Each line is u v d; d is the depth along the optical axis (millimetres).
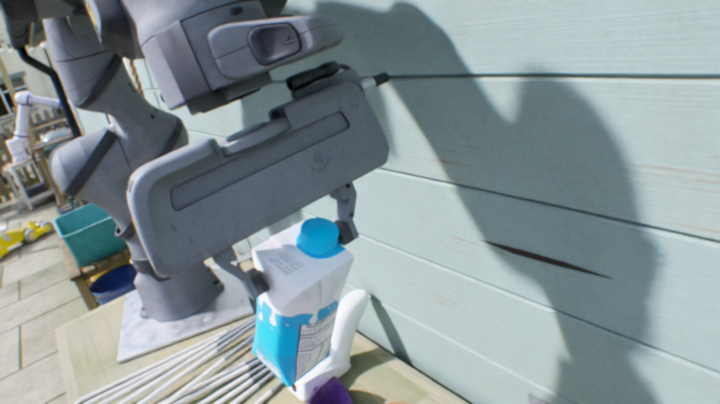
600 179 347
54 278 3382
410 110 490
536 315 459
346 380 683
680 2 257
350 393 656
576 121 345
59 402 2018
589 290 395
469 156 450
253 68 284
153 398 723
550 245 412
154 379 768
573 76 337
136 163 822
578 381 445
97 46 716
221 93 300
